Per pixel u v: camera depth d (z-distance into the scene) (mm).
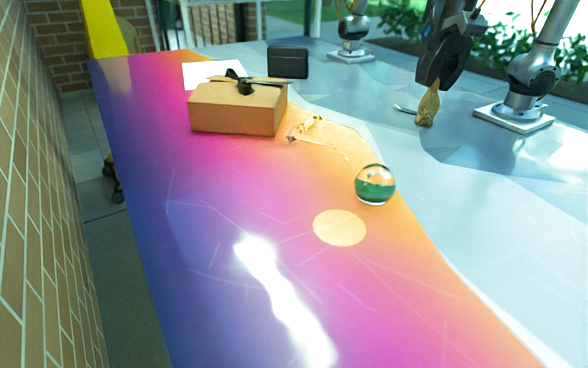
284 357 340
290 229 496
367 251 462
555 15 691
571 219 525
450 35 681
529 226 510
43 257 812
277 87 806
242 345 349
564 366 336
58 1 2760
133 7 3069
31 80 1675
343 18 1198
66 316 823
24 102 1285
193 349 345
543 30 717
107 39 1461
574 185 603
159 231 488
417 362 337
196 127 754
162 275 423
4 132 869
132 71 1123
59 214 1177
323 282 417
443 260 450
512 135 767
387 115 850
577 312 388
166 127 774
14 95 1153
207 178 604
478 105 916
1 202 669
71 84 3107
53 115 2057
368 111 870
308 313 381
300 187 585
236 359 337
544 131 787
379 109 882
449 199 563
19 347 522
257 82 776
